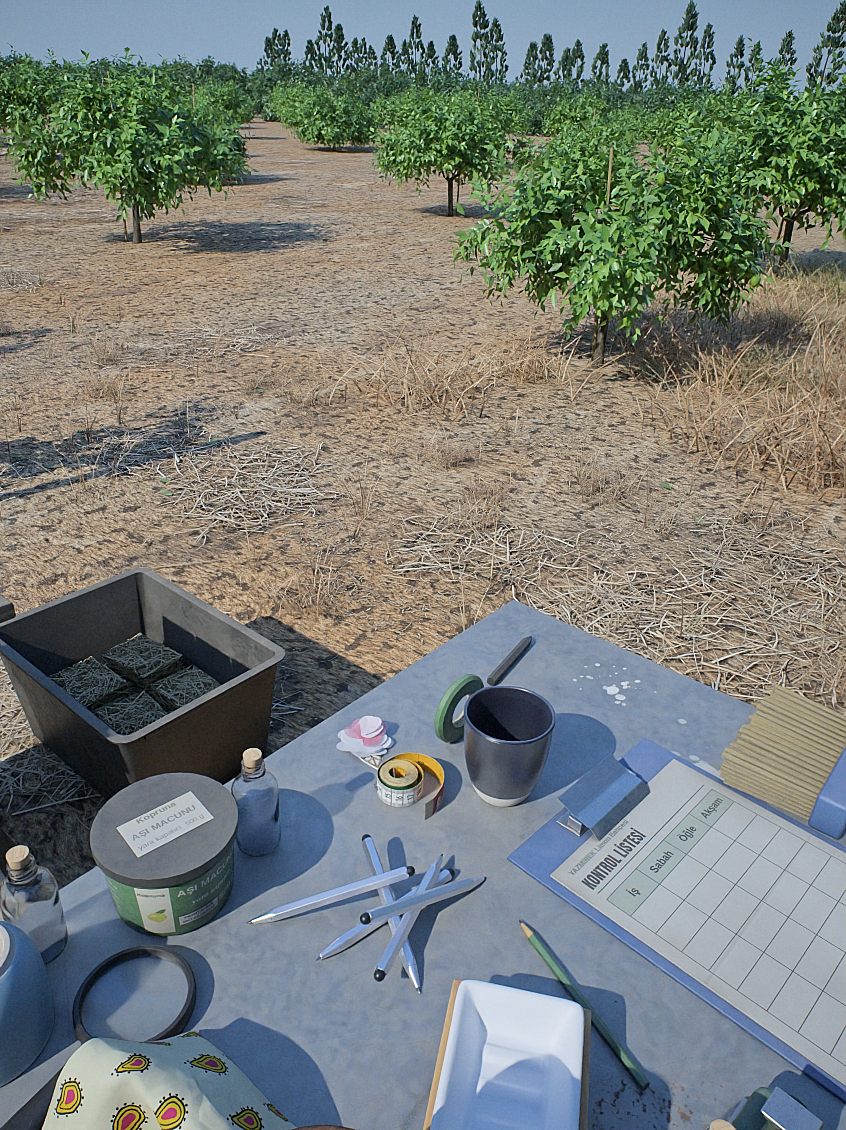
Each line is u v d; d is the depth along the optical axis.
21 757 2.006
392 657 2.426
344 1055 0.594
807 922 0.698
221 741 1.876
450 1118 0.522
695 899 0.714
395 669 2.376
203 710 1.783
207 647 2.092
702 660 2.451
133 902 0.647
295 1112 0.560
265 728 1.983
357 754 0.858
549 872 0.736
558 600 2.705
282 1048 0.596
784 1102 0.512
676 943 0.676
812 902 0.716
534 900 0.714
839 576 2.921
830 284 7.168
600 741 0.894
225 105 23.568
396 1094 0.572
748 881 0.733
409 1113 0.562
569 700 0.953
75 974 0.640
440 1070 0.550
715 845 0.767
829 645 2.556
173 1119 0.487
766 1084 0.587
